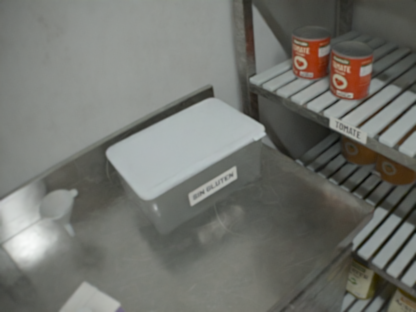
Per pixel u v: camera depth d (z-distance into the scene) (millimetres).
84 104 781
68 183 797
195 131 803
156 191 660
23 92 655
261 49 1140
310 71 971
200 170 714
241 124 818
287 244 719
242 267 678
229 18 995
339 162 1338
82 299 410
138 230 750
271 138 1367
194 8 898
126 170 708
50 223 757
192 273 667
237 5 899
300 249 709
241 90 1057
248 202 812
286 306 660
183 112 868
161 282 649
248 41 955
